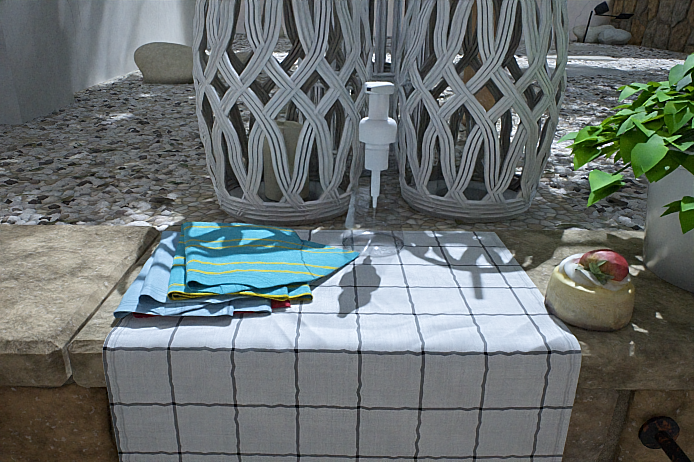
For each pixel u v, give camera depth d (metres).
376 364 0.460
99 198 0.907
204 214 0.850
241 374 0.462
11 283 0.558
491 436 0.491
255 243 0.602
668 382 0.478
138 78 2.317
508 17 0.707
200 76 0.750
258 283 0.516
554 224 0.837
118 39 2.357
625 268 0.481
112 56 2.295
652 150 0.484
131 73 2.456
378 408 0.477
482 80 0.731
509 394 0.473
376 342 0.465
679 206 0.488
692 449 0.536
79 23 1.997
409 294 0.546
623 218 0.855
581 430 0.520
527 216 0.869
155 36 2.840
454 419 0.482
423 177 0.828
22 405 0.511
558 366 0.465
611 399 0.509
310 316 0.501
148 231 0.702
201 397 0.471
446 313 0.511
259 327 0.482
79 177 1.030
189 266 0.523
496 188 0.798
